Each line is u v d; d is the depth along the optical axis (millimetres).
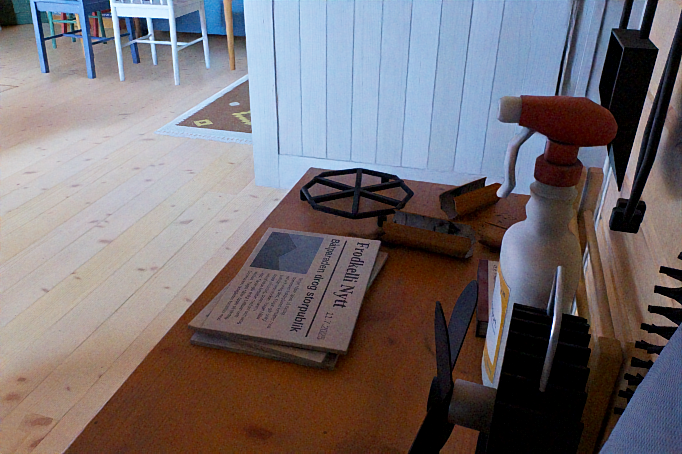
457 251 666
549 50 1765
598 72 1787
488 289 596
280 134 2130
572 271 412
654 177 626
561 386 277
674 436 162
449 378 288
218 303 575
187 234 1936
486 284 604
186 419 468
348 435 455
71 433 1204
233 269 661
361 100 1993
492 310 480
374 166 2089
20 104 3170
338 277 617
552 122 385
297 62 1986
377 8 1838
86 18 3508
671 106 614
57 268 1748
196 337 548
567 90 1837
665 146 602
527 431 279
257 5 1921
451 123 1953
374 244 678
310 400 487
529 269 414
